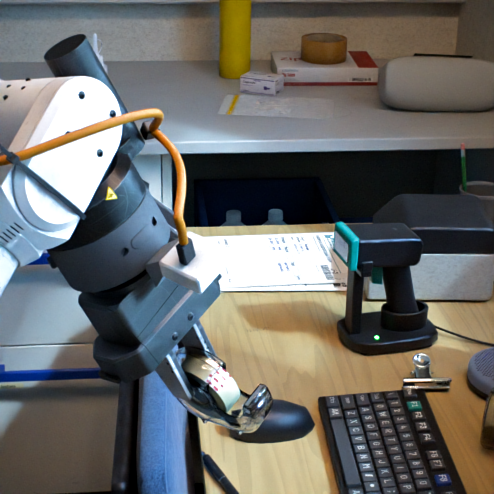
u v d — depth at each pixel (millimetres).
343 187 2677
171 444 1105
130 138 803
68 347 2140
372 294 1695
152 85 2314
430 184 2697
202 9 2488
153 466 1040
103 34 2487
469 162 2404
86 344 2142
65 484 2264
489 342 1586
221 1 2320
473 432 1365
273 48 2540
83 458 2244
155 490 1031
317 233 1942
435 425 1336
